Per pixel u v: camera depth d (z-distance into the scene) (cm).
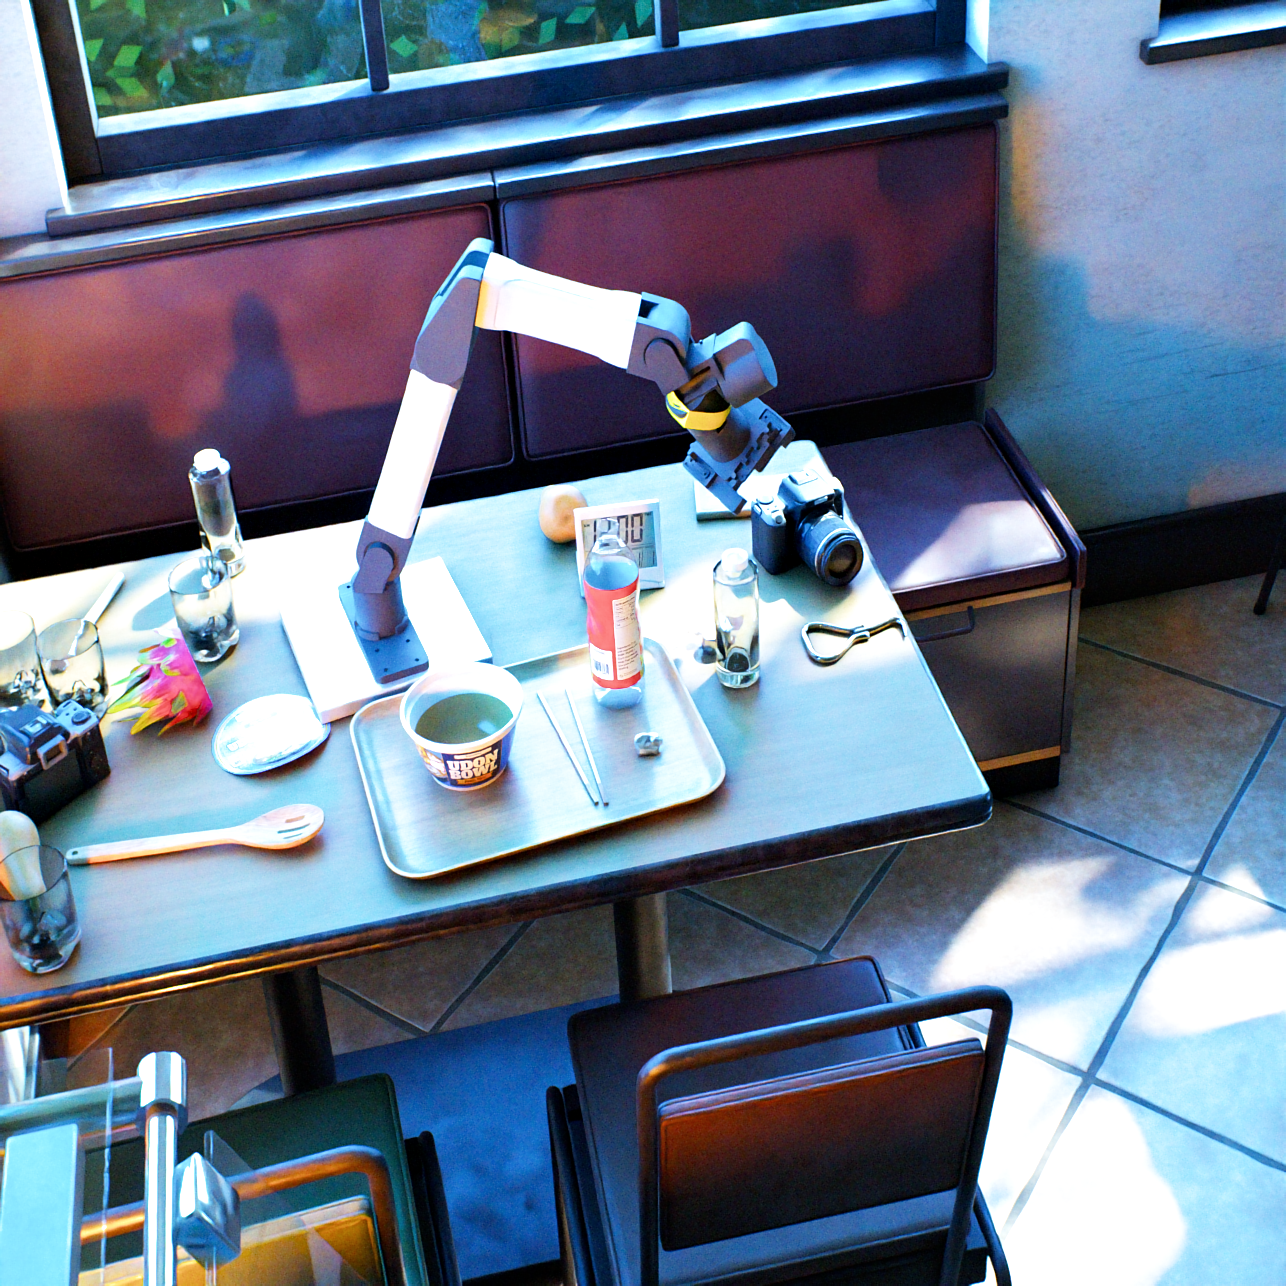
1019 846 314.9
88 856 211.6
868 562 246.9
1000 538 301.4
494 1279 254.9
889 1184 184.5
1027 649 305.2
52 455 298.6
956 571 296.4
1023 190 321.6
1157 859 310.7
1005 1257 202.8
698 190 301.9
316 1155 157.5
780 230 307.2
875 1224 200.9
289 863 210.1
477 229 297.9
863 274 313.1
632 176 297.1
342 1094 219.2
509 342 312.2
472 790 216.8
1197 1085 274.5
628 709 226.2
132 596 252.1
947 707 223.4
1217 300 339.7
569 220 299.8
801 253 309.5
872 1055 218.2
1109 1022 284.7
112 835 215.6
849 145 304.5
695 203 302.4
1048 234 326.5
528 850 209.1
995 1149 268.2
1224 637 354.0
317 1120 216.1
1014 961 295.4
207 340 296.7
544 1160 268.7
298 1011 248.9
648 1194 176.4
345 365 302.5
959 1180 186.8
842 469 320.2
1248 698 340.4
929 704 223.9
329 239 293.8
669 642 236.5
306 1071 254.0
